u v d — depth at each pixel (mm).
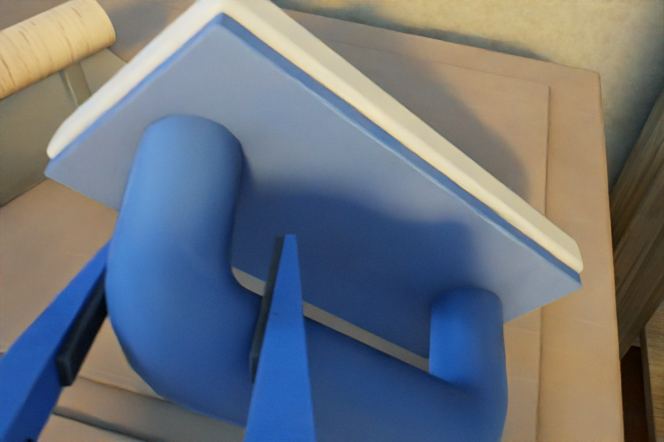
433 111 311
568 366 220
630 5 486
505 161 290
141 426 188
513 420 201
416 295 176
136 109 123
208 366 100
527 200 274
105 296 109
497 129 306
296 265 119
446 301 173
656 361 601
